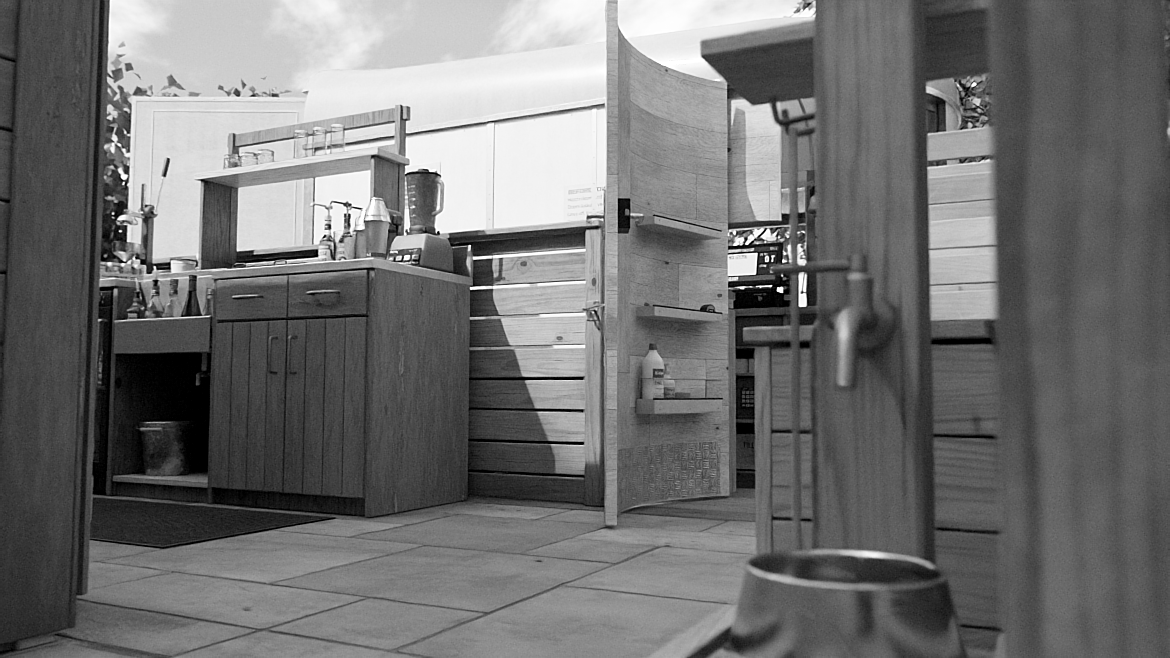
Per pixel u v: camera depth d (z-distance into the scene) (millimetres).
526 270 3752
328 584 2093
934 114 4161
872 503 810
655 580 2146
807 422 1204
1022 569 387
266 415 3409
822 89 851
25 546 1543
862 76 835
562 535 2826
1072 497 381
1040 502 386
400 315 3348
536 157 4362
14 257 1539
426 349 3482
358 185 4843
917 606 640
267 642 1610
